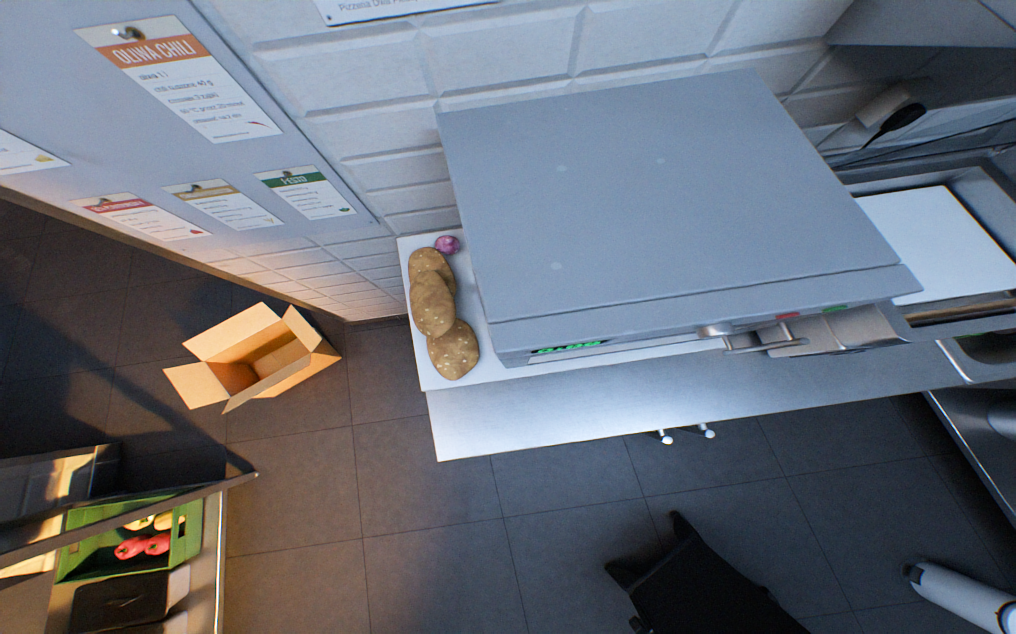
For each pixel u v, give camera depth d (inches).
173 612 46.47
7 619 28.90
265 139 19.95
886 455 55.72
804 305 12.65
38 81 15.08
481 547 54.24
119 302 73.41
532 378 28.81
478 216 14.79
